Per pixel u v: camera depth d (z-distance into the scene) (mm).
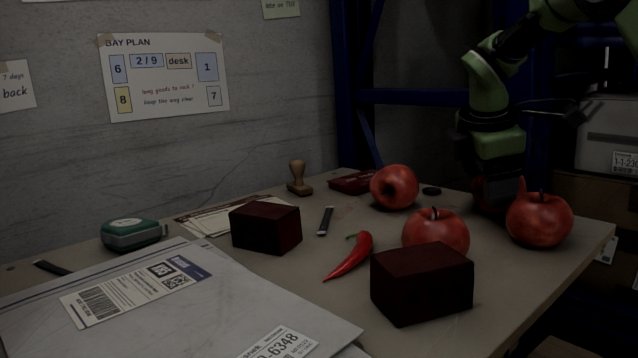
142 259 478
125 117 673
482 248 489
